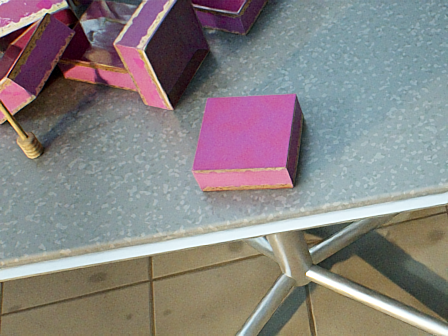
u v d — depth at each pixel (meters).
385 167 1.024
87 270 1.876
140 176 1.052
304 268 1.696
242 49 1.152
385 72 1.105
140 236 1.005
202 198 1.025
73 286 1.857
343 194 1.008
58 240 1.012
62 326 1.806
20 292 1.862
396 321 1.738
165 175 1.049
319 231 1.872
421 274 1.790
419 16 1.153
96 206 1.034
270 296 1.693
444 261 1.802
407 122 1.057
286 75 1.119
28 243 1.014
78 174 1.063
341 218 1.003
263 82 1.116
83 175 1.062
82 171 1.065
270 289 1.704
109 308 1.819
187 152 1.065
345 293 1.700
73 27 1.207
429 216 1.866
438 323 1.667
